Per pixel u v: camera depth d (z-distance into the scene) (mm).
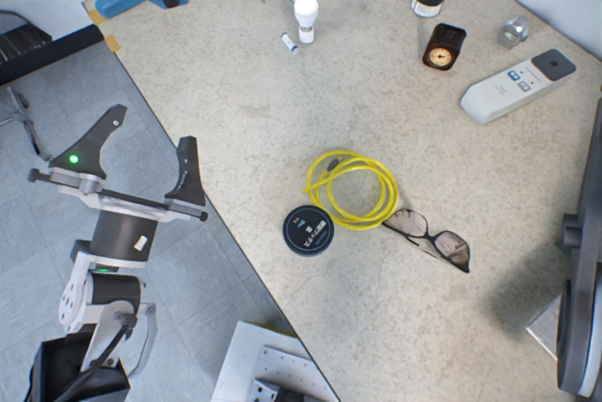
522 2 688
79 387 258
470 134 563
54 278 1348
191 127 577
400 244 491
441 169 538
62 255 1385
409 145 556
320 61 631
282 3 695
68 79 1752
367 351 436
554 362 427
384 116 580
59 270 1361
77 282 297
